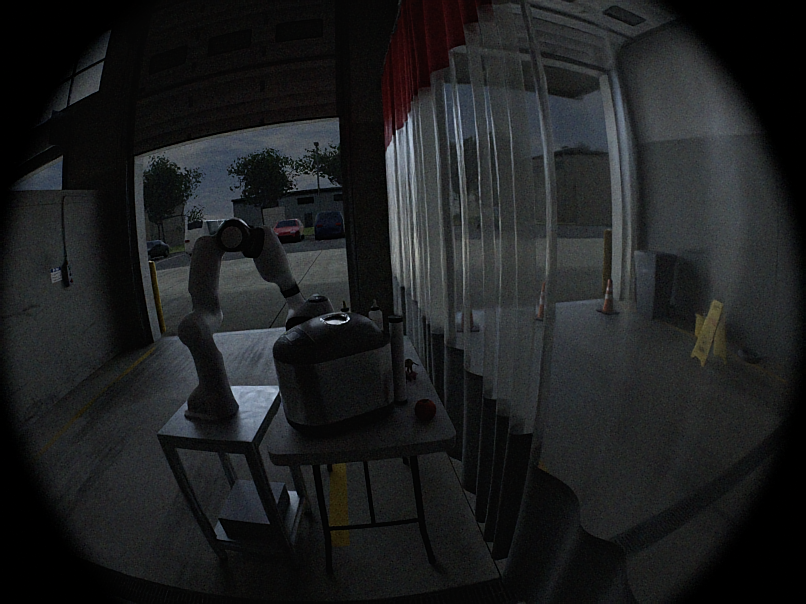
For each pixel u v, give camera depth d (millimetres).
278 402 1377
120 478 1645
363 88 3901
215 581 1099
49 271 2500
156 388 2952
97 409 2440
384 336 1121
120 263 3956
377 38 3729
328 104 3837
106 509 1346
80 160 3436
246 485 1459
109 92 3254
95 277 3441
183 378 3195
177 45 3238
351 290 4514
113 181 3653
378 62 3828
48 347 2434
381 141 4110
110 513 1327
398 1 3160
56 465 1557
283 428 1092
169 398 2773
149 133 3533
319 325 1064
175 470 1090
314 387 986
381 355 1076
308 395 990
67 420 2164
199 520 1159
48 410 2251
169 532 1328
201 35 3268
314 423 1013
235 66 3507
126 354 3852
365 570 1260
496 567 1224
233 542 1210
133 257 3954
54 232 2551
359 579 1209
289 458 963
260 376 3257
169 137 3609
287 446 996
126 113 3427
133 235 3903
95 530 1159
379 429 1082
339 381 1017
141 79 3273
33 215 2142
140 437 2134
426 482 1834
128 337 4205
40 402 2163
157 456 1947
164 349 4029
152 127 3520
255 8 3286
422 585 1170
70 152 3352
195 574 1109
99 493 1454
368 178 4205
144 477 1712
